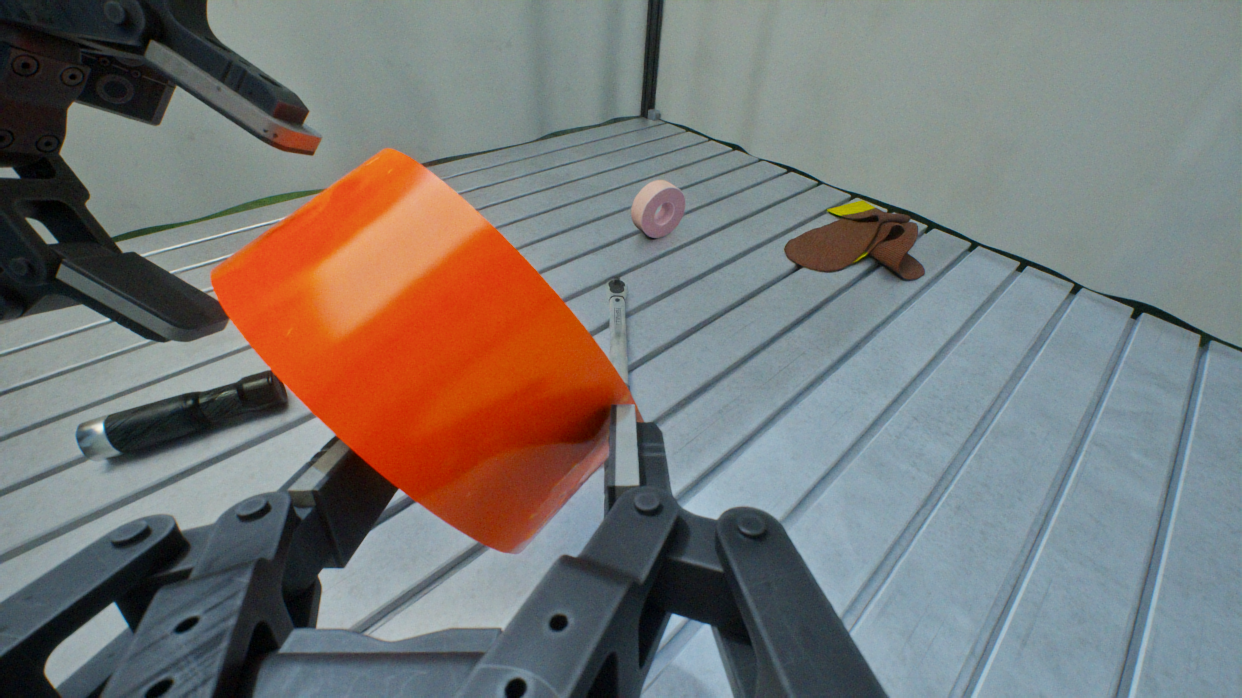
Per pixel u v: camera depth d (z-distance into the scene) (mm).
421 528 305
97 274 136
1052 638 271
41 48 124
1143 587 307
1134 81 469
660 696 243
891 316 517
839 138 711
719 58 813
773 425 396
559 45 794
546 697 51
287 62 563
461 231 108
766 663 61
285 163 628
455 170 730
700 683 248
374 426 98
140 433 323
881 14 605
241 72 125
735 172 772
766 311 494
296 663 61
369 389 98
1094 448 377
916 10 580
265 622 69
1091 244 543
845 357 463
